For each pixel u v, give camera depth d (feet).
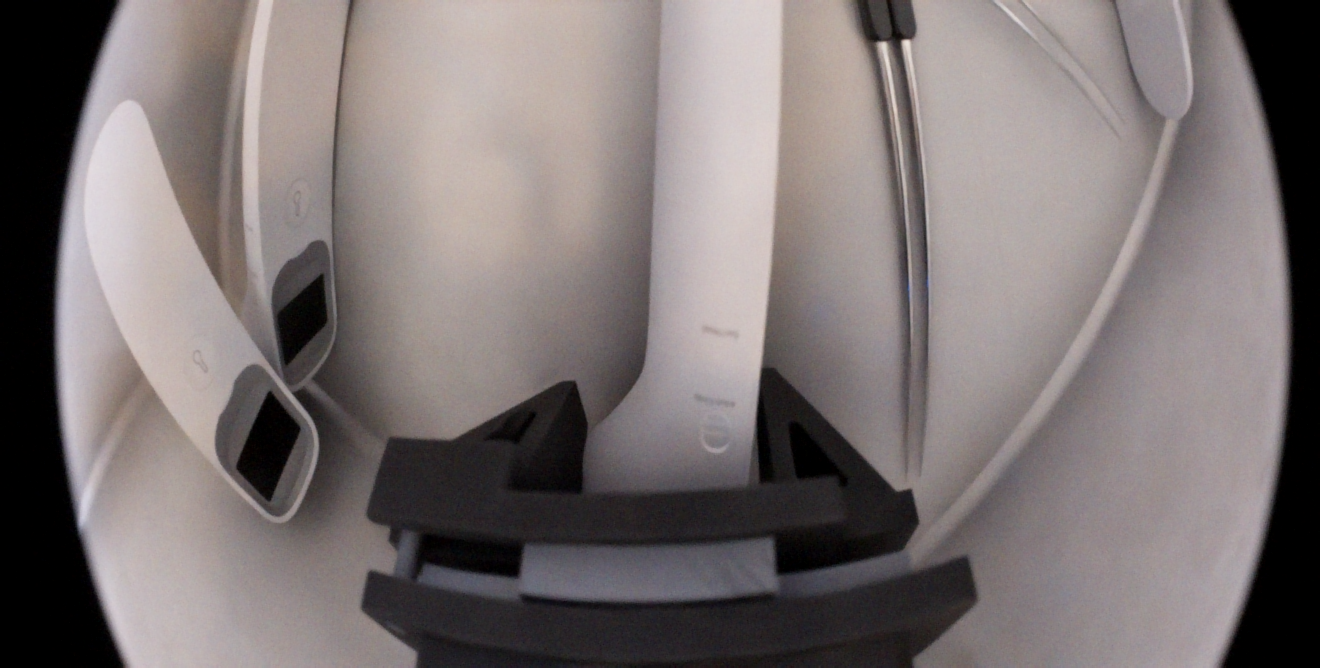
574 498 0.239
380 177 0.395
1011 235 0.362
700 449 0.336
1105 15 0.230
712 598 0.206
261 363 0.308
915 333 0.417
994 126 0.324
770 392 0.386
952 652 0.407
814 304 0.415
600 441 0.408
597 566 0.221
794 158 0.364
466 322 0.455
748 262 0.274
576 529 0.227
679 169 0.273
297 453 0.361
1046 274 0.372
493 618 0.194
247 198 0.276
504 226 0.409
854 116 0.343
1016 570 0.378
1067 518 0.336
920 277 0.393
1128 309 0.326
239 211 0.420
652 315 0.340
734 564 0.217
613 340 0.448
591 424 0.493
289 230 0.339
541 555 0.226
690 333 0.305
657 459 0.356
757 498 0.231
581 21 0.331
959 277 0.388
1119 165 0.299
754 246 0.270
